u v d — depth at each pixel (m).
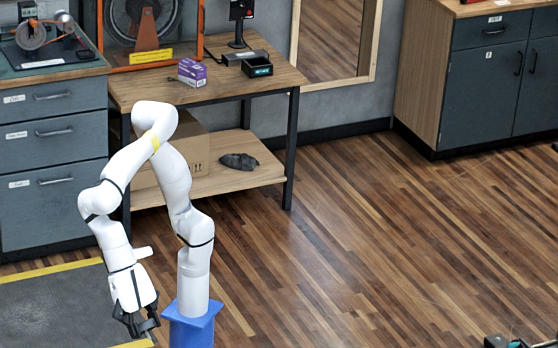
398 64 6.403
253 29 5.889
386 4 6.185
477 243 5.671
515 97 6.275
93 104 5.058
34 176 5.099
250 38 5.795
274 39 5.985
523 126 6.403
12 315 4.978
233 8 5.576
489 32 5.939
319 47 6.109
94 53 5.050
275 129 6.256
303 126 6.327
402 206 5.914
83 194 2.971
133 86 5.280
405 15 6.253
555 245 5.699
